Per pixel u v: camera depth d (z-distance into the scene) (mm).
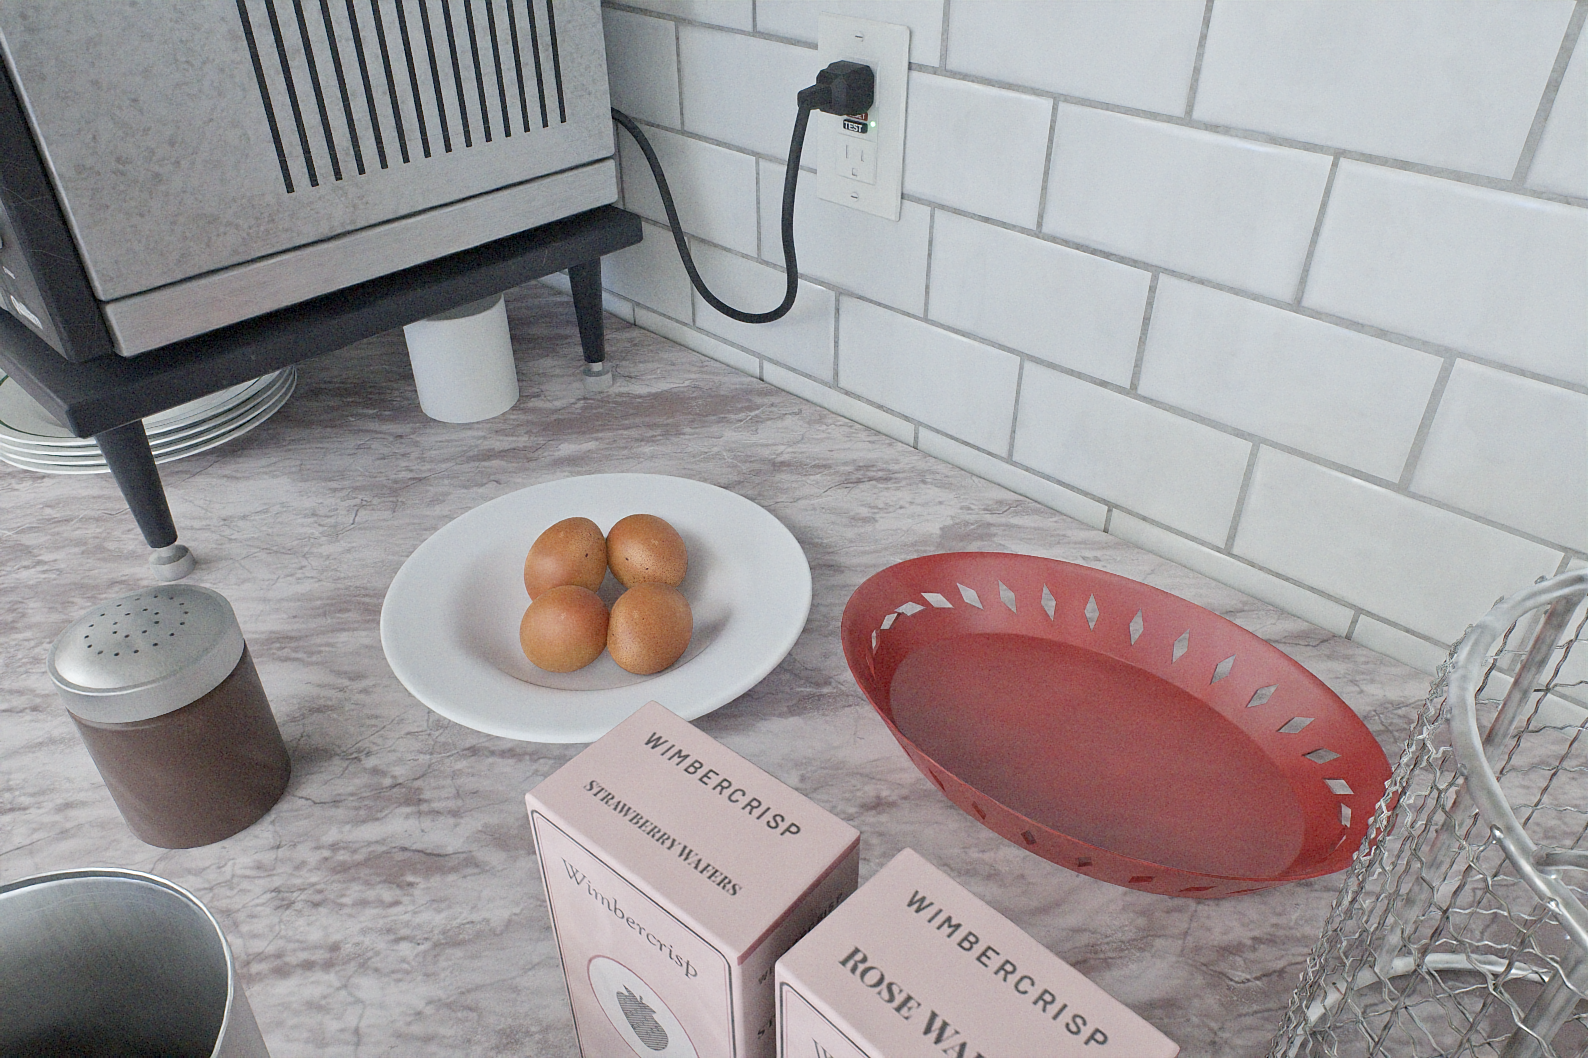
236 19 547
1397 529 576
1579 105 449
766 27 718
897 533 697
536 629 556
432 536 643
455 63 638
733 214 815
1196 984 444
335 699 577
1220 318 593
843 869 267
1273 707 541
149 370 584
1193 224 580
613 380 863
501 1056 420
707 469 758
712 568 643
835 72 659
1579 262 472
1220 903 475
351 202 626
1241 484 629
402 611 589
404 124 631
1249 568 648
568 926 299
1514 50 457
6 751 548
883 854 496
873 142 691
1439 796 275
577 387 854
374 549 684
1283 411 592
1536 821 511
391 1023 431
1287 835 502
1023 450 724
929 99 658
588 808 273
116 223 544
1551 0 442
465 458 770
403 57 615
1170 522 671
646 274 916
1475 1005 437
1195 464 642
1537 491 522
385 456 773
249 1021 264
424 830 508
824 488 739
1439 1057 411
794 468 759
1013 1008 230
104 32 509
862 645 567
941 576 607
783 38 715
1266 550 634
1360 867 379
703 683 545
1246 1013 434
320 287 633
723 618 606
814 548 684
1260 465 613
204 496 732
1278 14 510
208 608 480
